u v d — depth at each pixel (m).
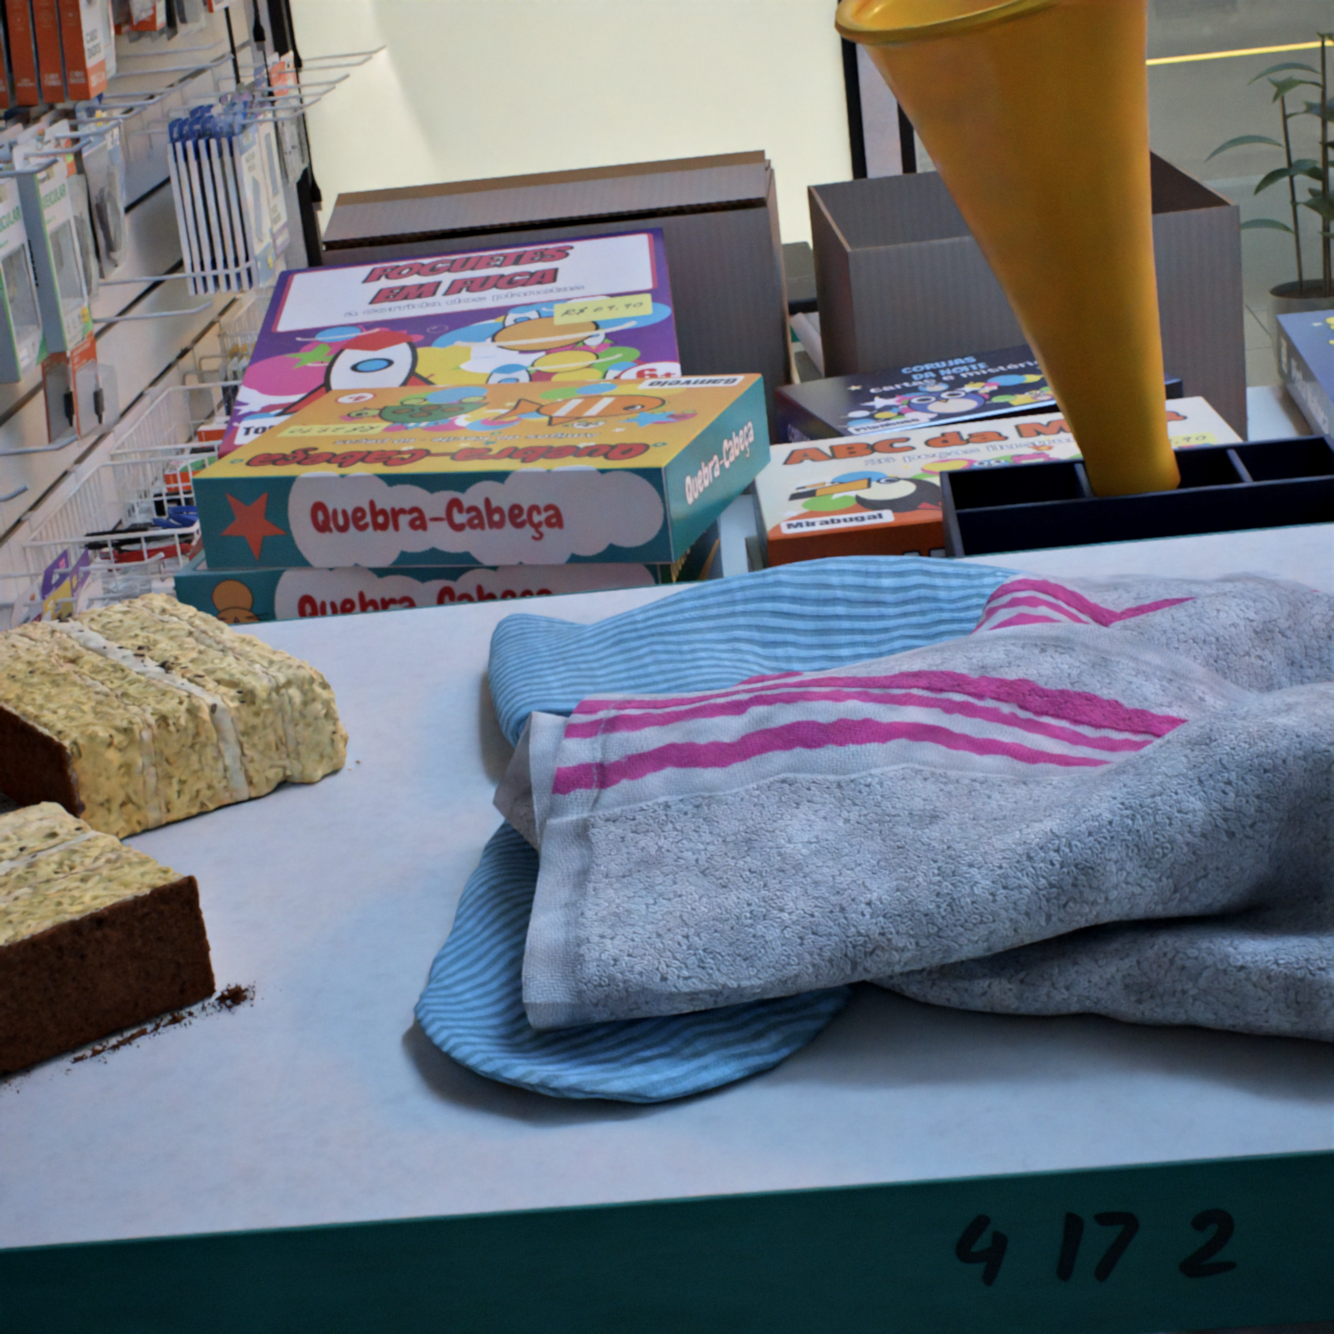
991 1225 0.426
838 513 1.270
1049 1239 0.426
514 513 1.237
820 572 0.658
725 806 0.495
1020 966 0.467
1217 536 0.725
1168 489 1.161
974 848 0.465
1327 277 5.041
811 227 1.902
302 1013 0.508
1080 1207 0.424
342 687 0.687
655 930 0.473
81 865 0.522
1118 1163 0.423
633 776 0.510
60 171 2.168
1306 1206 0.422
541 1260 0.432
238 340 3.480
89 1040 0.503
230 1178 0.450
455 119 3.848
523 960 0.503
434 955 0.526
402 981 0.516
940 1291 0.431
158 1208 0.443
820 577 0.657
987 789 0.487
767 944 0.465
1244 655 0.564
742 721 0.515
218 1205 0.442
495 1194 0.436
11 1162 0.464
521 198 1.823
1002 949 0.458
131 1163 0.459
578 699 0.613
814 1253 0.429
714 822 0.493
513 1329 0.437
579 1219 0.429
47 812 0.553
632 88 3.822
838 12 1.087
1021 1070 0.455
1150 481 1.156
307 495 1.267
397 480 1.249
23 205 2.103
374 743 0.645
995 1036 0.468
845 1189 0.425
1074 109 1.051
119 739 0.597
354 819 0.599
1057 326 1.115
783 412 1.555
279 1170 0.451
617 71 3.814
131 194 3.039
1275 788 0.451
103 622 0.674
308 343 1.626
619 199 1.800
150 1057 0.497
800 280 3.441
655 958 0.468
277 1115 0.470
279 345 1.629
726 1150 0.441
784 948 0.463
